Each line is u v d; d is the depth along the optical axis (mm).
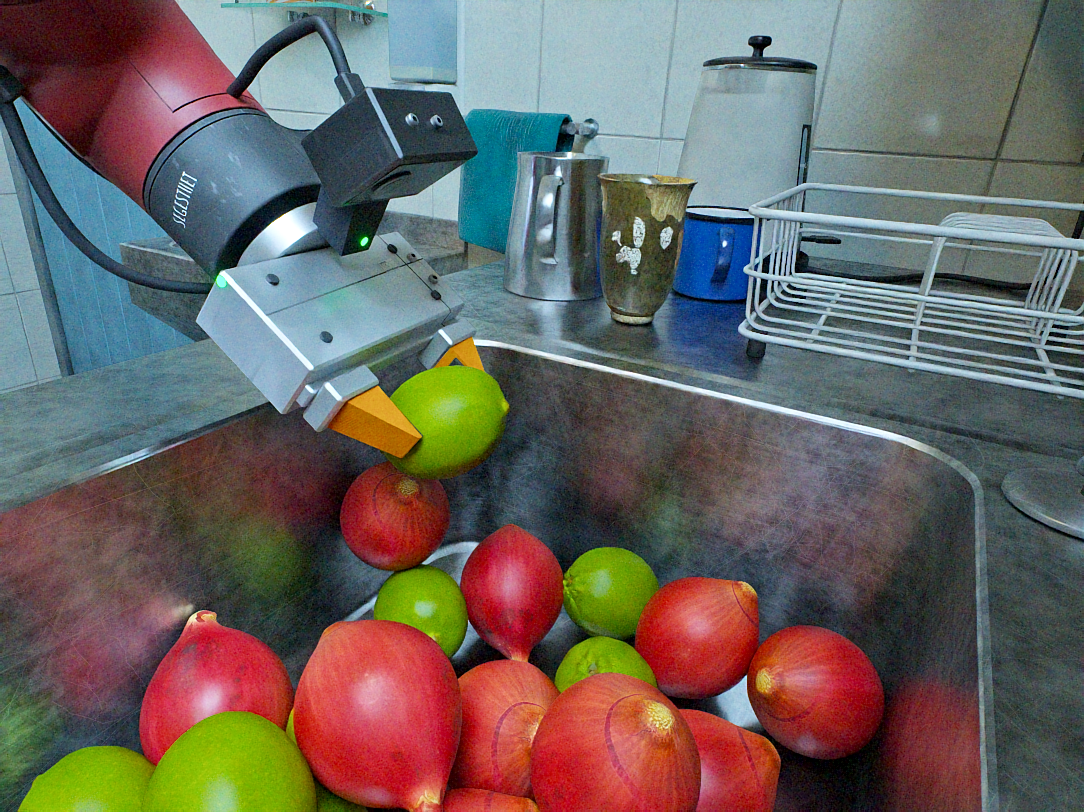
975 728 215
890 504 407
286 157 353
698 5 909
